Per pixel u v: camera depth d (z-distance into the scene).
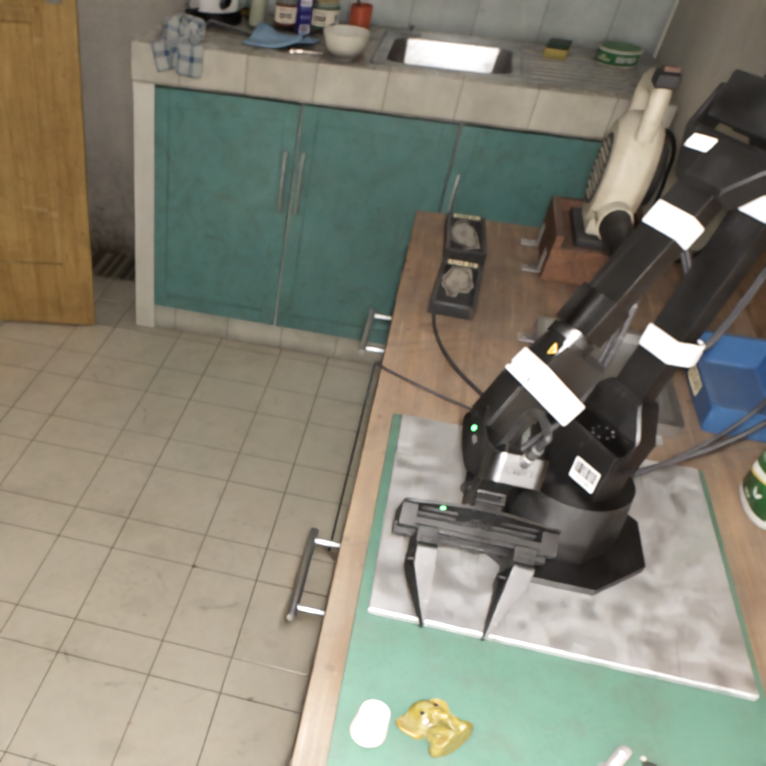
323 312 2.712
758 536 0.948
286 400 2.646
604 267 0.674
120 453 2.408
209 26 2.448
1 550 2.095
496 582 0.744
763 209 0.645
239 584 2.042
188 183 2.525
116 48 2.809
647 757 0.720
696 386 1.138
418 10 2.488
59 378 2.685
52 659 1.850
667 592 0.856
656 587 0.861
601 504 0.825
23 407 2.557
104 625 1.929
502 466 0.634
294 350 2.865
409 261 1.445
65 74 2.323
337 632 0.816
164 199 2.576
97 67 2.871
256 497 2.288
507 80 2.144
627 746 0.728
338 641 0.807
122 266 3.296
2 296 2.856
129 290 3.150
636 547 0.892
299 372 2.772
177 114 2.387
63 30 2.242
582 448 0.822
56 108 2.391
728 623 0.828
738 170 0.590
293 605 0.959
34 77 2.338
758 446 1.079
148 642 1.896
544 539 0.715
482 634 0.730
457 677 0.776
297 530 2.196
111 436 2.466
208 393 2.657
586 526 0.831
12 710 1.746
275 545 2.150
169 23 2.261
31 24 2.244
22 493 2.260
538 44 2.433
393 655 0.792
